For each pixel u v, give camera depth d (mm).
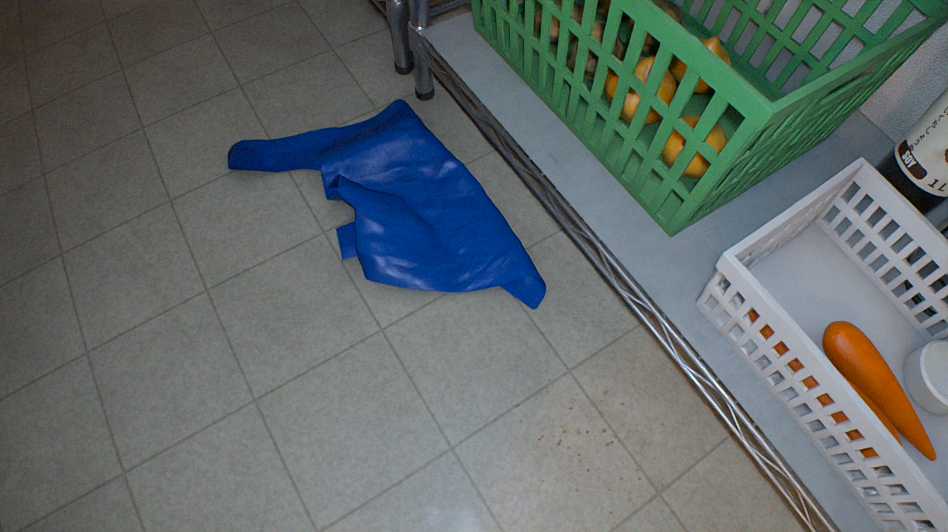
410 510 503
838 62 635
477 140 729
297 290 609
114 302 591
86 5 857
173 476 505
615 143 570
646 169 494
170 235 637
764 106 334
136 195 664
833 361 443
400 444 532
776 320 389
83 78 766
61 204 653
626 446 540
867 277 503
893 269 657
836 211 698
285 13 847
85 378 546
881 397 420
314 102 751
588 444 540
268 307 597
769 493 520
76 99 745
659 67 405
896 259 470
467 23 848
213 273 615
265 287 609
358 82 774
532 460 530
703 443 544
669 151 530
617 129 500
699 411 560
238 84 765
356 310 600
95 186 669
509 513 505
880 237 477
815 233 526
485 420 547
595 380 572
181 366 560
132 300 593
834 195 497
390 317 598
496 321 601
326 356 573
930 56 531
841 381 360
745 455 539
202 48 802
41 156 691
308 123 732
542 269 636
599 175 688
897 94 587
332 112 743
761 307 397
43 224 638
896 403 415
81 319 579
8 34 822
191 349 569
